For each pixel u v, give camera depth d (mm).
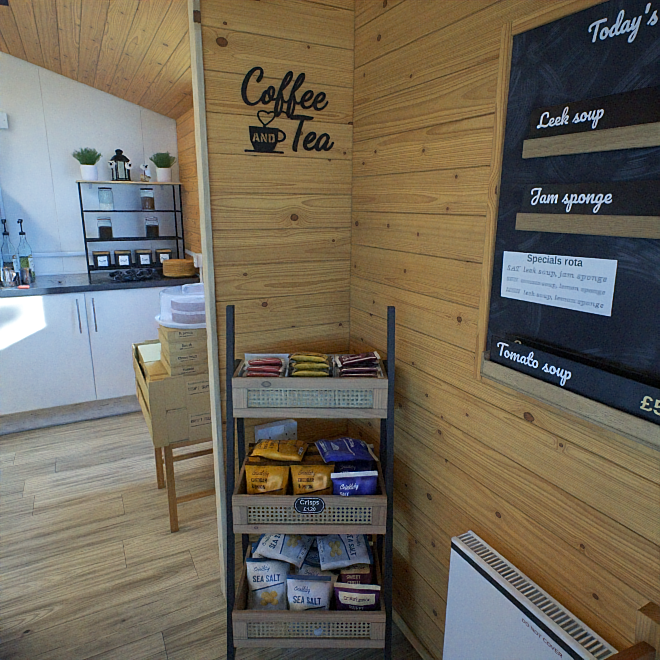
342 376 1405
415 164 1347
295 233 1607
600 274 888
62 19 2215
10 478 2570
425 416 1428
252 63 1430
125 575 1907
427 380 1402
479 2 1087
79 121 3314
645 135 766
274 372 1419
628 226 805
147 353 2285
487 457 1217
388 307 1401
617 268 860
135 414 3354
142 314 3215
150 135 3528
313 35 1492
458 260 1236
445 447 1361
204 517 2262
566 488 1018
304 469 1465
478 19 1095
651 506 863
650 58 776
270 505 1396
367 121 1536
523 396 1069
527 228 985
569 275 945
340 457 1480
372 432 1715
